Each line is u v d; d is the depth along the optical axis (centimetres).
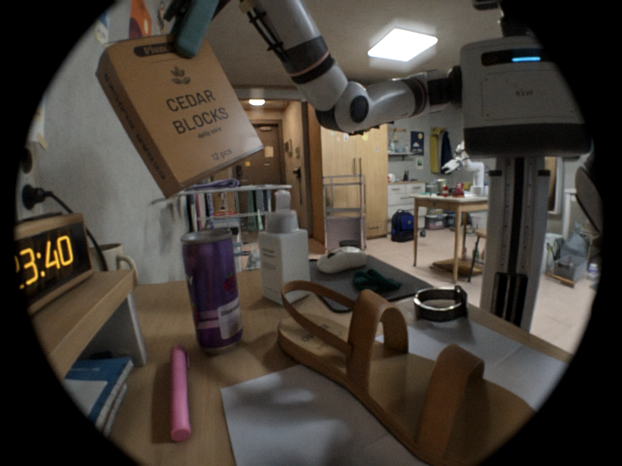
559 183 288.2
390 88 50.4
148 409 19.4
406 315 33.3
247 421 18.6
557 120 44.8
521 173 66.5
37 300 14.5
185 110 20.8
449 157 458.5
